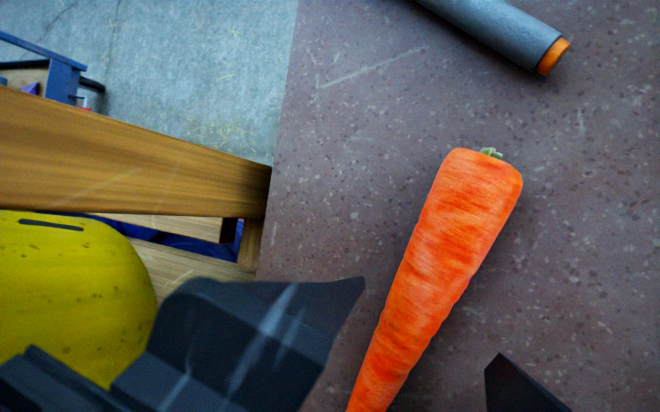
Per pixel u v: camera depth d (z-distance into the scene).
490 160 0.132
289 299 0.069
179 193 0.182
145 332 0.277
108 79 1.605
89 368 0.232
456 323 0.162
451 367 0.162
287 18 1.269
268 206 0.204
